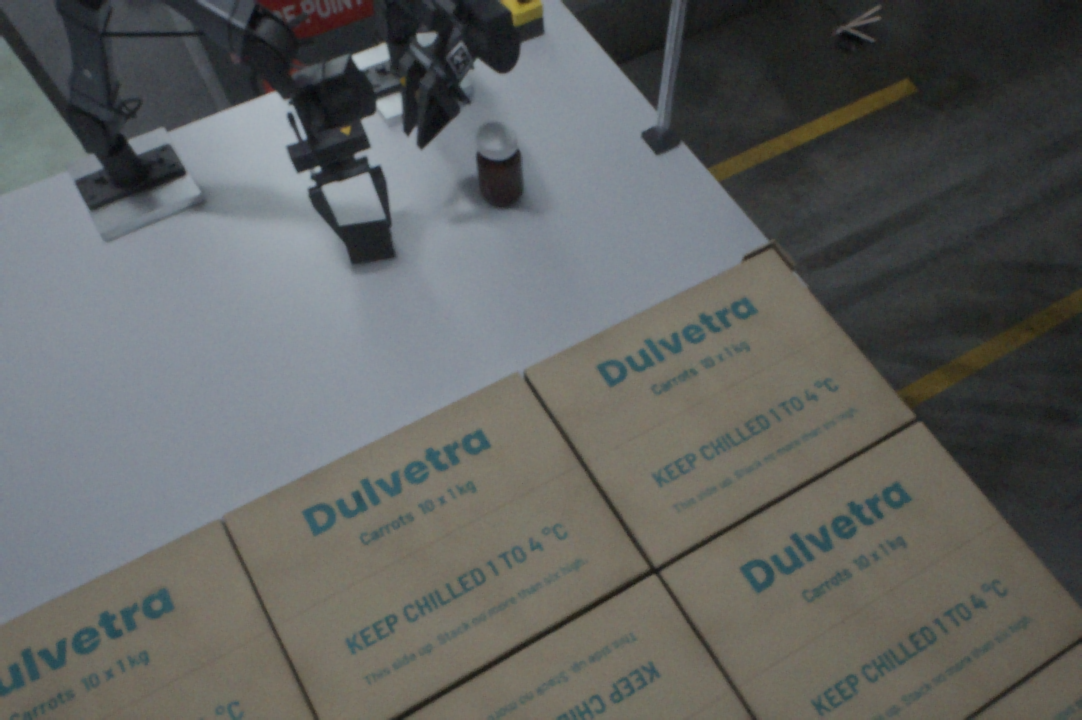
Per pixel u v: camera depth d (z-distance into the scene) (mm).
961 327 2202
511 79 1305
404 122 1046
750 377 751
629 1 2349
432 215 1193
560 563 675
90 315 1106
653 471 711
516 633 651
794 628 660
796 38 2619
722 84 2527
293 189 1203
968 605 673
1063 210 2376
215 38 894
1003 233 2335
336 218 1185
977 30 2663
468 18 948
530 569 672
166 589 655
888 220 2339
